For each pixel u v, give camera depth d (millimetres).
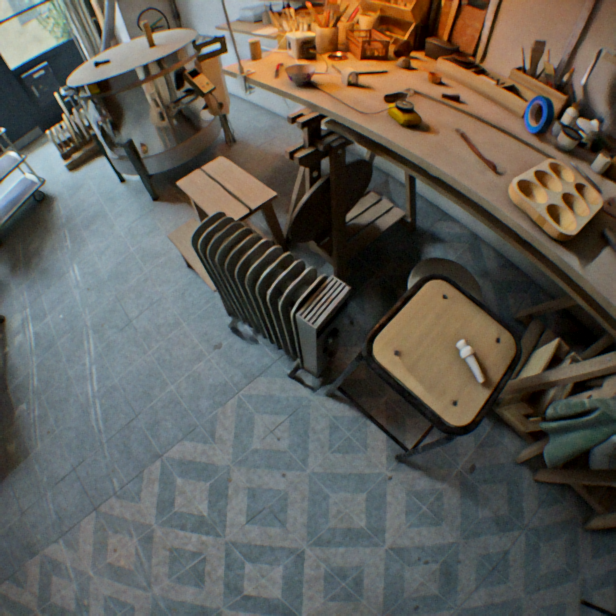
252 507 1035
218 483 1077
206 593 867
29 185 1819
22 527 921
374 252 1549
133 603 822
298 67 824
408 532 969
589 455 915
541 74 788
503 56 845
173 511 1020
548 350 991
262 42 1712
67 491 1026
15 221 1851
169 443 1148
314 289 761
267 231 1630
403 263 1515
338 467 1101
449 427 609
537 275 1416
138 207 1779
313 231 1322
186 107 1414
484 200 587
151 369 1296
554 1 570
